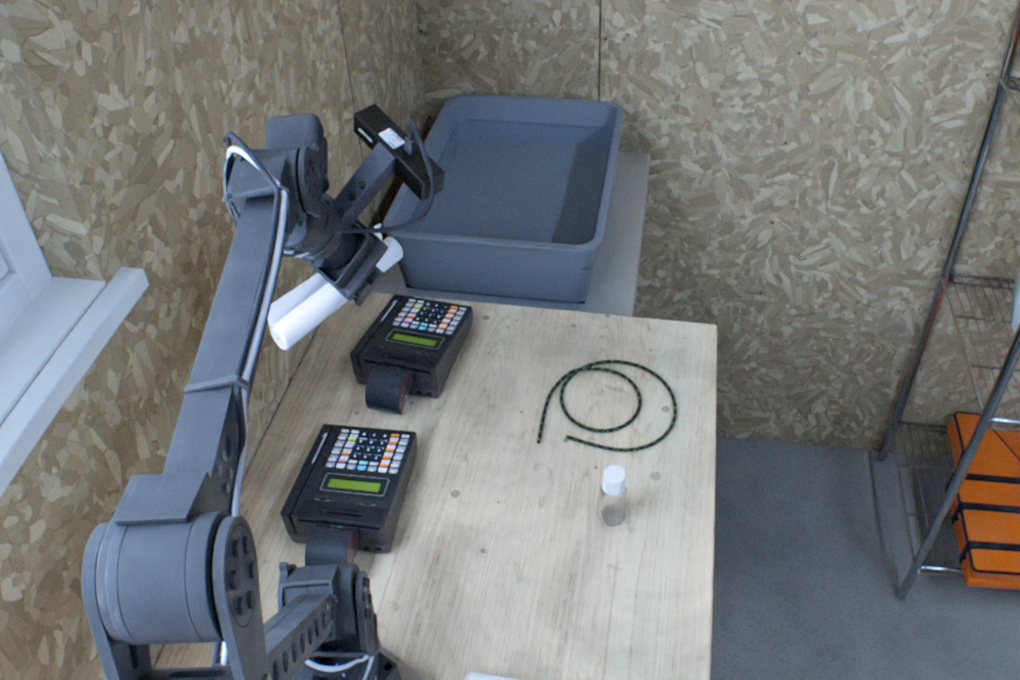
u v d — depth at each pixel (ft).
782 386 7.216
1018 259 5.978
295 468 3.753
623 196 5.550
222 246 3.392
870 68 5.315
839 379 7.051
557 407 3.991
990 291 6.207
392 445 3.668
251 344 1.883
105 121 2.537
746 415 7.509
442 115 5.560
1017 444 6.766
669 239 6.476
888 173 5.768
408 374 3.874
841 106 5.527
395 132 2.836
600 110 5.637
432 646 3.098
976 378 6.768
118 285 2.626
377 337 4.121
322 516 3.304
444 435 3.881
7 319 2.450
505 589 3.275
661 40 5.482
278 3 3.641
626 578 3.295
